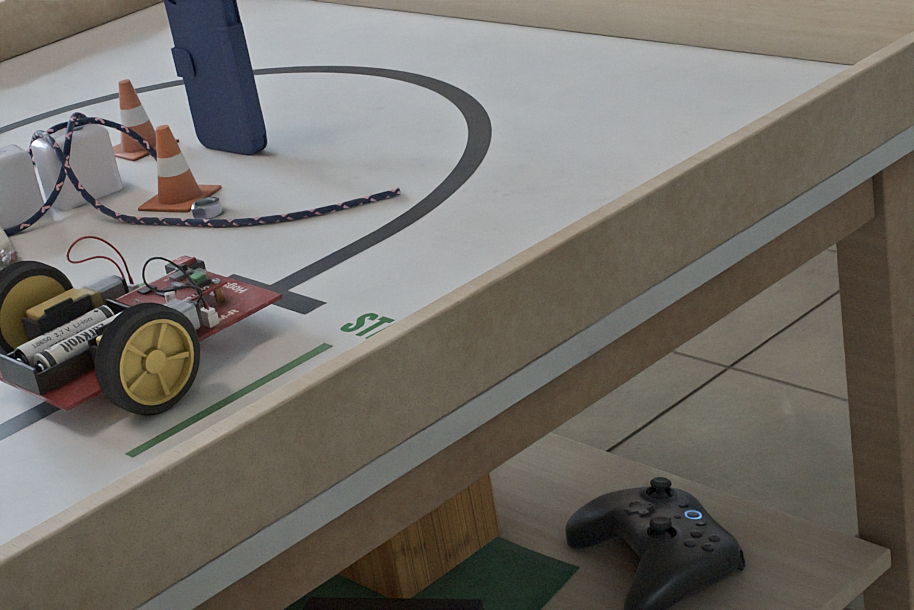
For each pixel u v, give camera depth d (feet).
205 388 3.356
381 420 2.980
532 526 5.036
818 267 7.483
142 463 3.120
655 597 4.481
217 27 4.420
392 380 2.979
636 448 6.355
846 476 5.953
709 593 4.597
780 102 4.276
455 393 3.096
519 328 3.180
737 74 4.521
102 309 3.466
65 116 5.191
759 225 3.643
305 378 2.878
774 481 6.000
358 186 4.230
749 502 4.962
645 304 3.427
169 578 2.723
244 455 2.780
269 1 6.056
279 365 3.394
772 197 3.655
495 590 4.764
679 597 4.511
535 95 4.638
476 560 4.914
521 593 4.731
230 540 2.796
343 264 3.802
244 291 3.583
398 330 2.987
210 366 3.442
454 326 3.059
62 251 4.162
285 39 5.567
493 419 3.427
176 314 3.256
